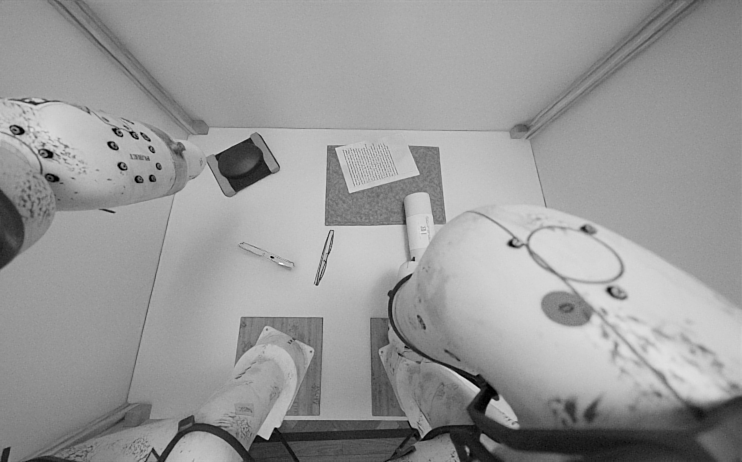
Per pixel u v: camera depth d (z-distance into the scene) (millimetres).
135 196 164
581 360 52
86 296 351
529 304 60
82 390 347
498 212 82
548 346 56
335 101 494
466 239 81
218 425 194
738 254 268
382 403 412
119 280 402
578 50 383
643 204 354
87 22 327
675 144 321
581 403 51
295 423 1047
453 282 79
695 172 302
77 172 128
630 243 64
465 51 386
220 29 356
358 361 438
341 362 437
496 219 79
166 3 324
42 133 117
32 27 288
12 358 274
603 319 51
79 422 344
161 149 185
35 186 98
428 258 95
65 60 322
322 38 368
